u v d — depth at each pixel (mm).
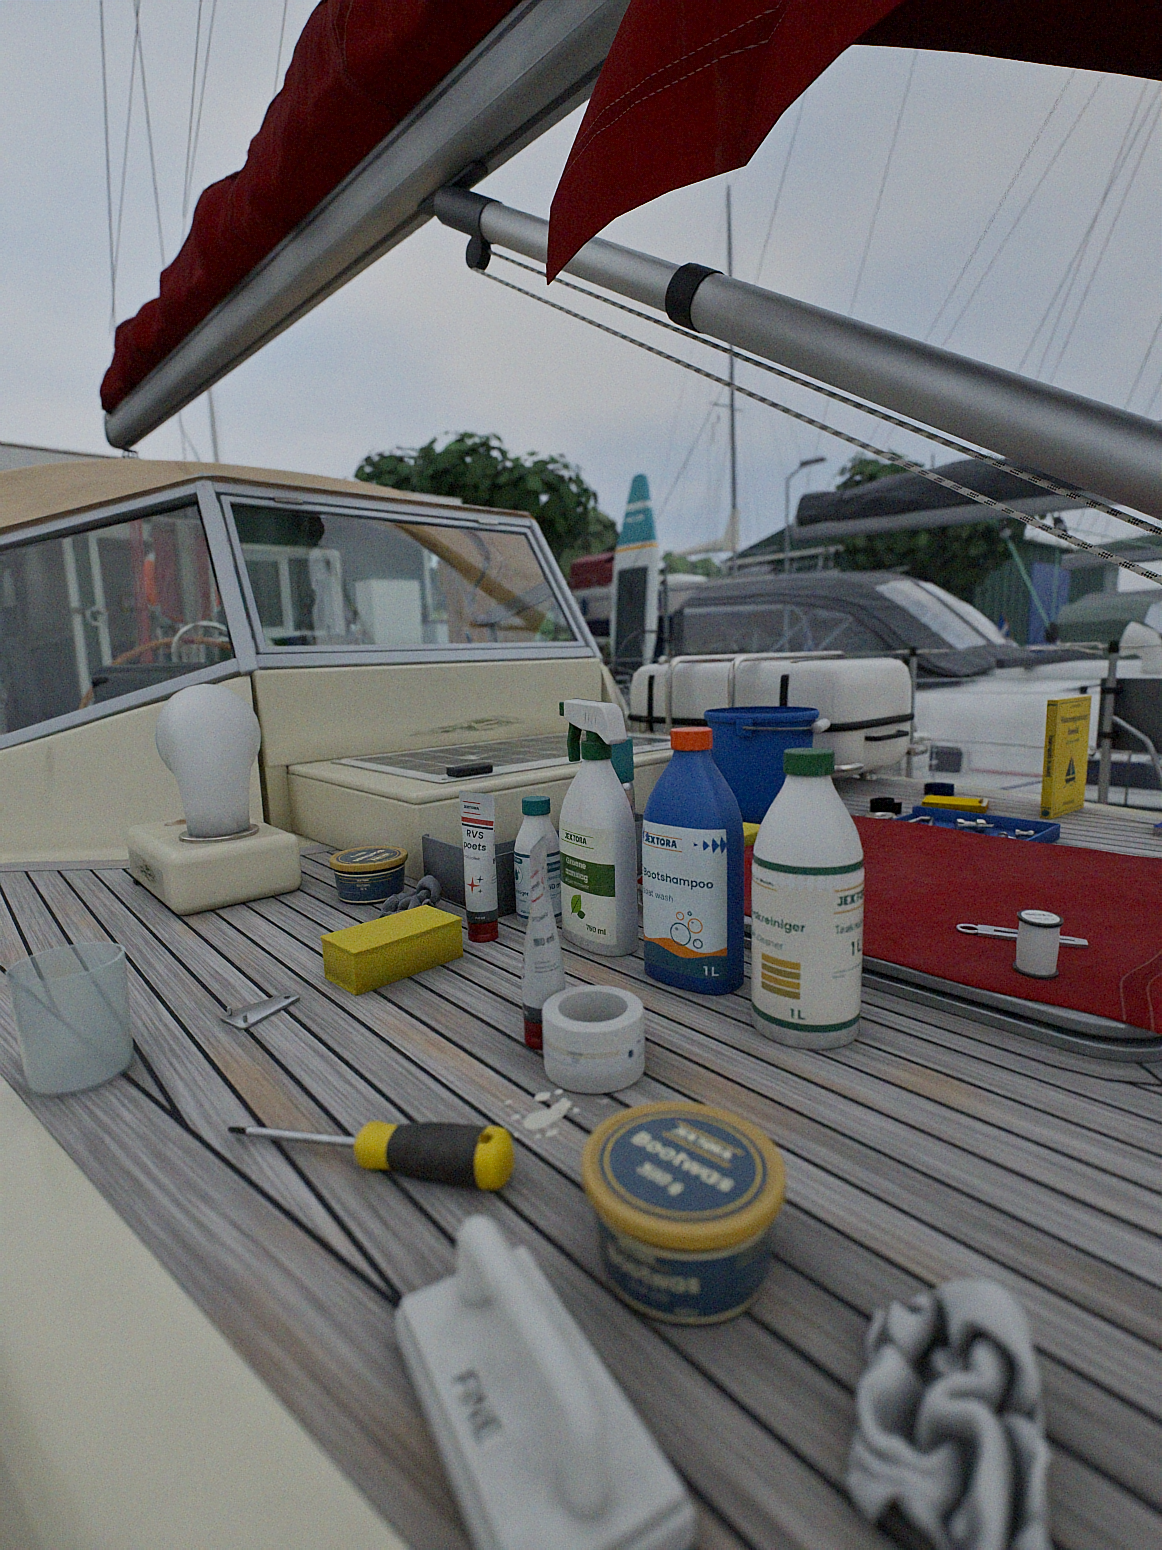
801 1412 319
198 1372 347
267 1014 692
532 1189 458
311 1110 546
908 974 684
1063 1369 334
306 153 1646
